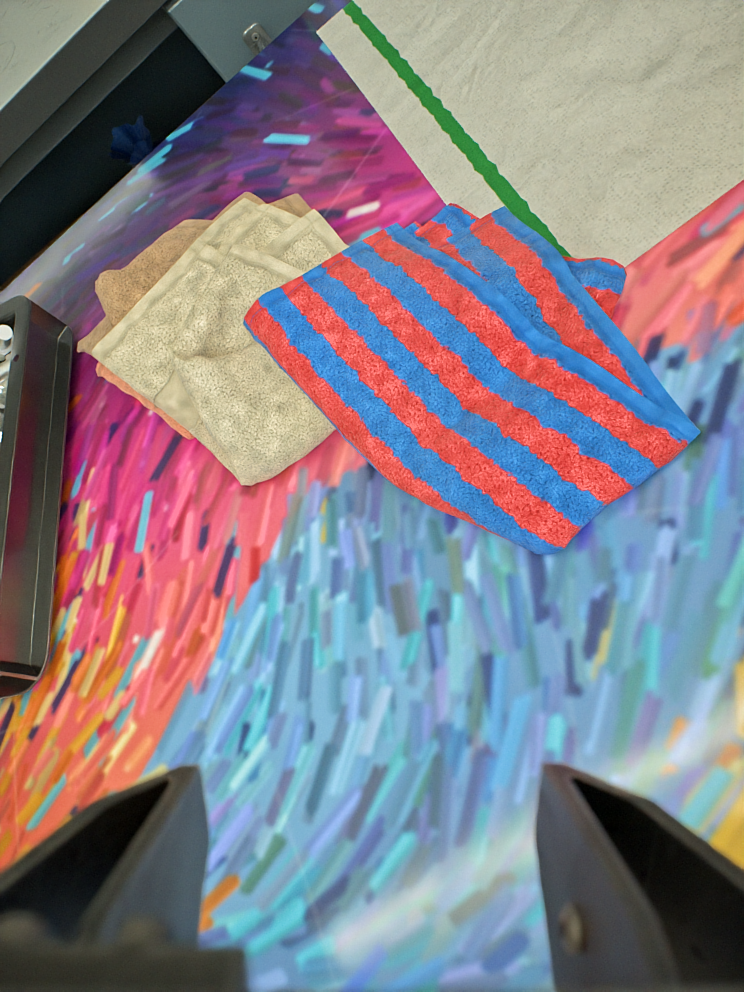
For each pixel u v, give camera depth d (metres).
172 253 0.544
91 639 0.538
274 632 0.467
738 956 0.088
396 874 0.387
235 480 0.520
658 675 0.358
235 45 0.835
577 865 0.090
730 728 0.337
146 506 0.553
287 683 0.452
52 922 0.093
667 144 0.443
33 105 0.800
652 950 0.068
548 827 0.105
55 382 0.626
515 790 0.372
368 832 0.400
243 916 0.418
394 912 0.381
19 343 0.592
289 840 0.420
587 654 0.377
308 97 0.612
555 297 0.429
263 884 0.419
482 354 0.427
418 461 0.425
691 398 0.392
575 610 0.386
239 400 0.460
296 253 0.495
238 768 0.449
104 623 0.536
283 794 0.430
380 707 0.419
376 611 0.439
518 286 0.431
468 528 0.428
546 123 0.490
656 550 0.376
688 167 0.432
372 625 0.437
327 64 0.615
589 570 0.389
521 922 0.352
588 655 0.376
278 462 0.480
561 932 0.091
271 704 0.452
